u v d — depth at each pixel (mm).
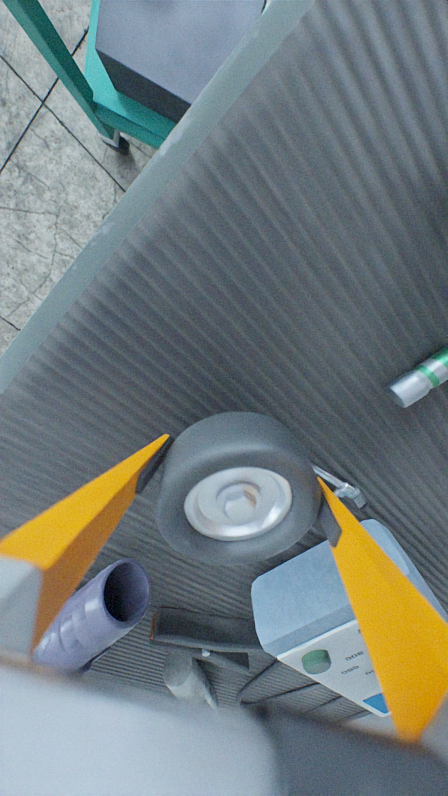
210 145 78
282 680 258
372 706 192
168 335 101
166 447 97
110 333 98
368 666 159
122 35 411
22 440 113
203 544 91
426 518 171
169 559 159
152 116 526
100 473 125
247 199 85
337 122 79
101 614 114
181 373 108
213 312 99
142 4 399
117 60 421
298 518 89
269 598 156
